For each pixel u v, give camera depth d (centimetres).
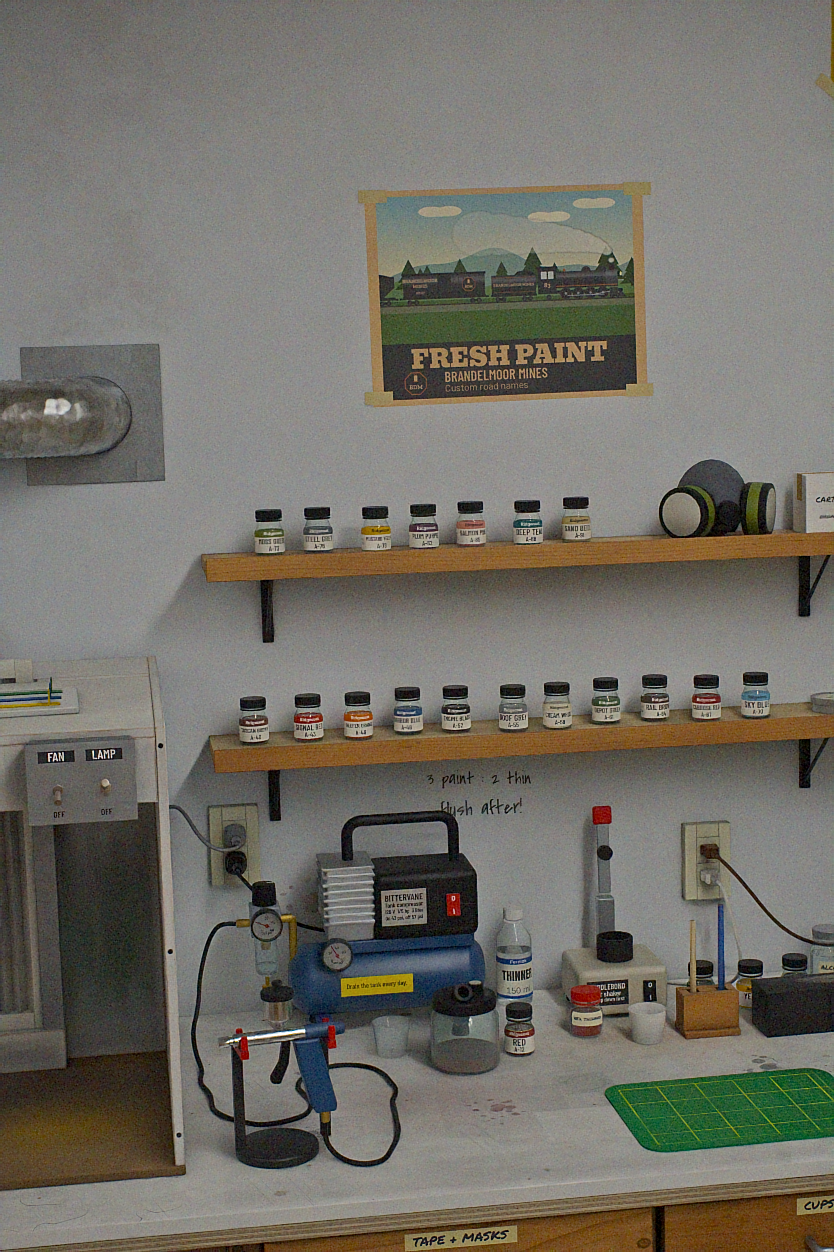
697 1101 248.9
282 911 289.3
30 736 222.2
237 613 282.6
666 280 285.6
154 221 273.9
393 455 283.0
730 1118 243.1
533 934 295.4
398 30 275.4
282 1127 245.2
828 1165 230.9
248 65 273.0
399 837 290.5
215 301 276.5
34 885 262.2
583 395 285.8
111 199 272.6
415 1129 243.3
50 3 268.1
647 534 290.1
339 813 288.6
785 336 289.3
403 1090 256.4
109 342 275.1
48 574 278.0
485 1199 225.2
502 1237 227.1
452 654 288.1
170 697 282.8
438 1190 225.3
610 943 282.0
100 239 273.1
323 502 282.4
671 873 297.4
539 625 289.4
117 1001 268.2
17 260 271.8
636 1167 230.1
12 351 273.3
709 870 295.3
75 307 273.8
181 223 274.4
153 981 268.6
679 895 298.1
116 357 274.9
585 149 281.4
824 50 284.6
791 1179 230.4
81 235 272.7
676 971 299.6
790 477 292.2
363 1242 224.7
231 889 287.7
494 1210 225.5
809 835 299.9
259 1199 224.3
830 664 296.9
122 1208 223.0
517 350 283.5
